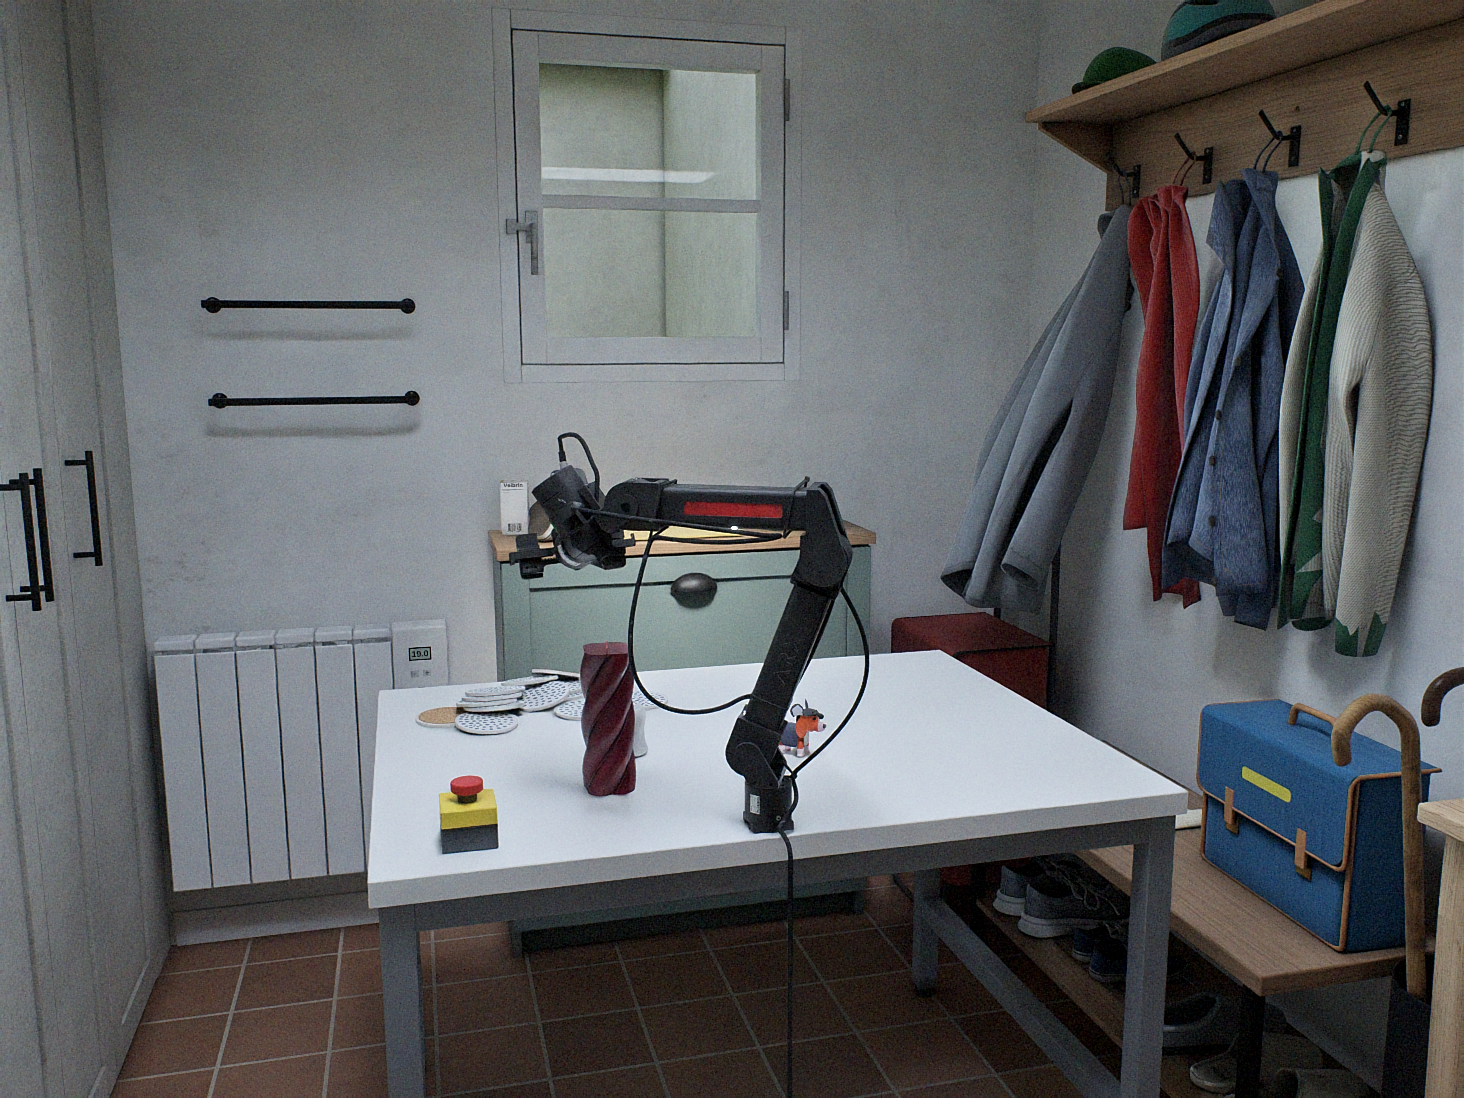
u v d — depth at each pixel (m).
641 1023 2.457
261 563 2.701
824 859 1.583
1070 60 2.836
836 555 1.472
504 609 2.568
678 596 2.669
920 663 2.381
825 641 2.774
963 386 3.060
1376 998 2.043
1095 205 2.761
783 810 1.561
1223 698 2.399
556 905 1.497
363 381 2.695
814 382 2.959
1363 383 1.830
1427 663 1.908
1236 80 2.193
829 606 1.562
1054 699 2.830
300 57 2.560
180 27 2.495
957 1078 2.271
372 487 2.736
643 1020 2.467
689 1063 2.320
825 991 2.576
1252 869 2.005
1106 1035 2.410
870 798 1.678
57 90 2.191
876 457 3.031
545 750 1.879
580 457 2.844
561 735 1.950
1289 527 1.944
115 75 2.479
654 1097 2.216
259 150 2.569
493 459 2.794
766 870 1.563
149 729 2.662
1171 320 2.373
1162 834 1.714
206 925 2.784
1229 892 2.015
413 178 2.654
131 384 2.578
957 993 2.567
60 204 2.176
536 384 2.791
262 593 2.712
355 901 2.863
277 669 2.642
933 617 3.055
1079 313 2.522
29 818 1.826
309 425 2.681
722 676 2.292
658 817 1.613
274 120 2.567
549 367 2.793
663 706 1.517
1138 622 2.671
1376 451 1.840
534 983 2.611
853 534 2.736
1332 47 1.947
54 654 2.016
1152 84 2.225
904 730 1.971
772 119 2.832
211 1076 2.283
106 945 2.221
